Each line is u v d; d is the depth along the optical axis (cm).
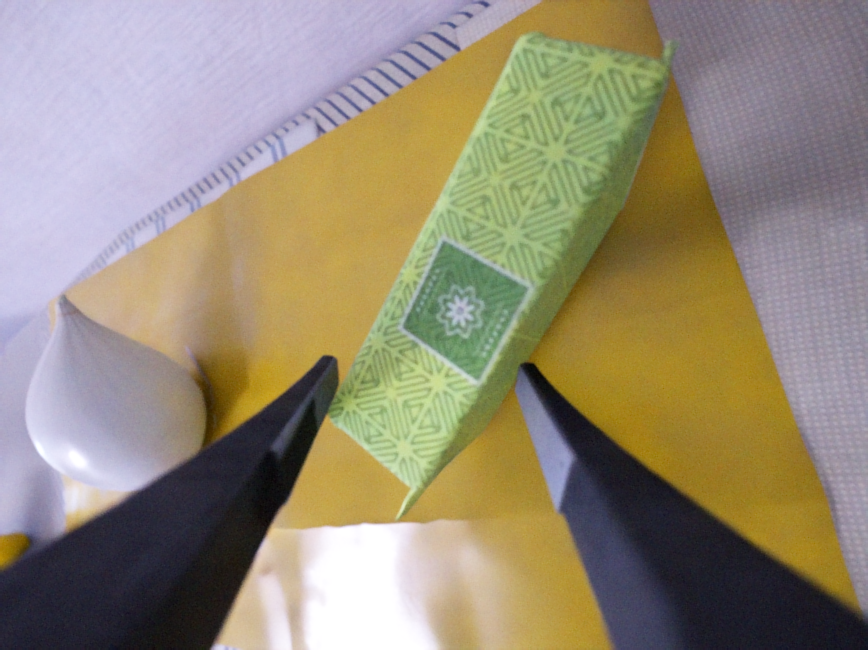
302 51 24.3
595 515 5.7
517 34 14.5
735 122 11.6
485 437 14.6
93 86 23.6
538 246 7.4
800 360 10.8
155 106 25.9
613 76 6.9
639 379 12.4
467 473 14.8
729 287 11.5
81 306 28.2
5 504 33.1
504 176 7.7
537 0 14.3
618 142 6.8
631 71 6.8
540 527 13.4
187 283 22.6
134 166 31.1
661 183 12.3
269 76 25.6
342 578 17.2
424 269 8.4
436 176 15.9
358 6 22.3
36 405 15.2
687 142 12.1
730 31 11.7
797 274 10.9
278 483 6.6
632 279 12.6
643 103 6.7
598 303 13.0
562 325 13.5
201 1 20.2
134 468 16.8
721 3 11.9
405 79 16.8
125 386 16.4
